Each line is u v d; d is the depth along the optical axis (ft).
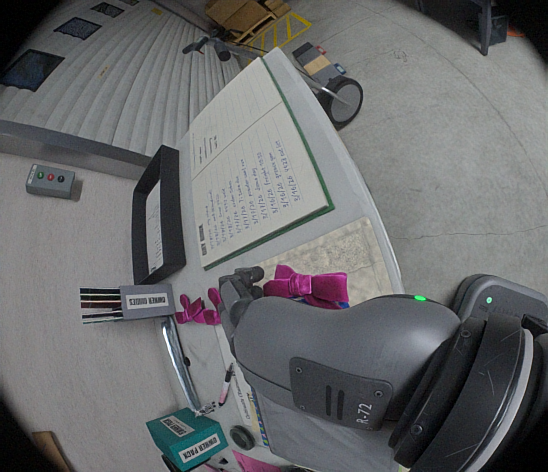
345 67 3.795
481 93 1.998
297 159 0.824
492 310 1.508
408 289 2.889
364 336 0.186
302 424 0.684
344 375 0.182
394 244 3.111
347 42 3.751
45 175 1.073
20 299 0.739
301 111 0.880
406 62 2.895
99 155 1.521
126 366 1.314
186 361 1.277
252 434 0.878
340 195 0.742
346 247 0.697
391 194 3.193
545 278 1.335
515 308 1.293
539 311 1.027
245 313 0.303
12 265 0.743
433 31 2.335
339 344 0.200
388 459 0.429
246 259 0.998
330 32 4.070
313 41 4.413
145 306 1.228
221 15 5.000
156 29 3.045
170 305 1.391
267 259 0.921
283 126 0.886
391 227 3.164
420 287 2.772
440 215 2.664
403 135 3.062
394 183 3.166
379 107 3.334
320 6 4.332
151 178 1.851
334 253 0.722
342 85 2.858
